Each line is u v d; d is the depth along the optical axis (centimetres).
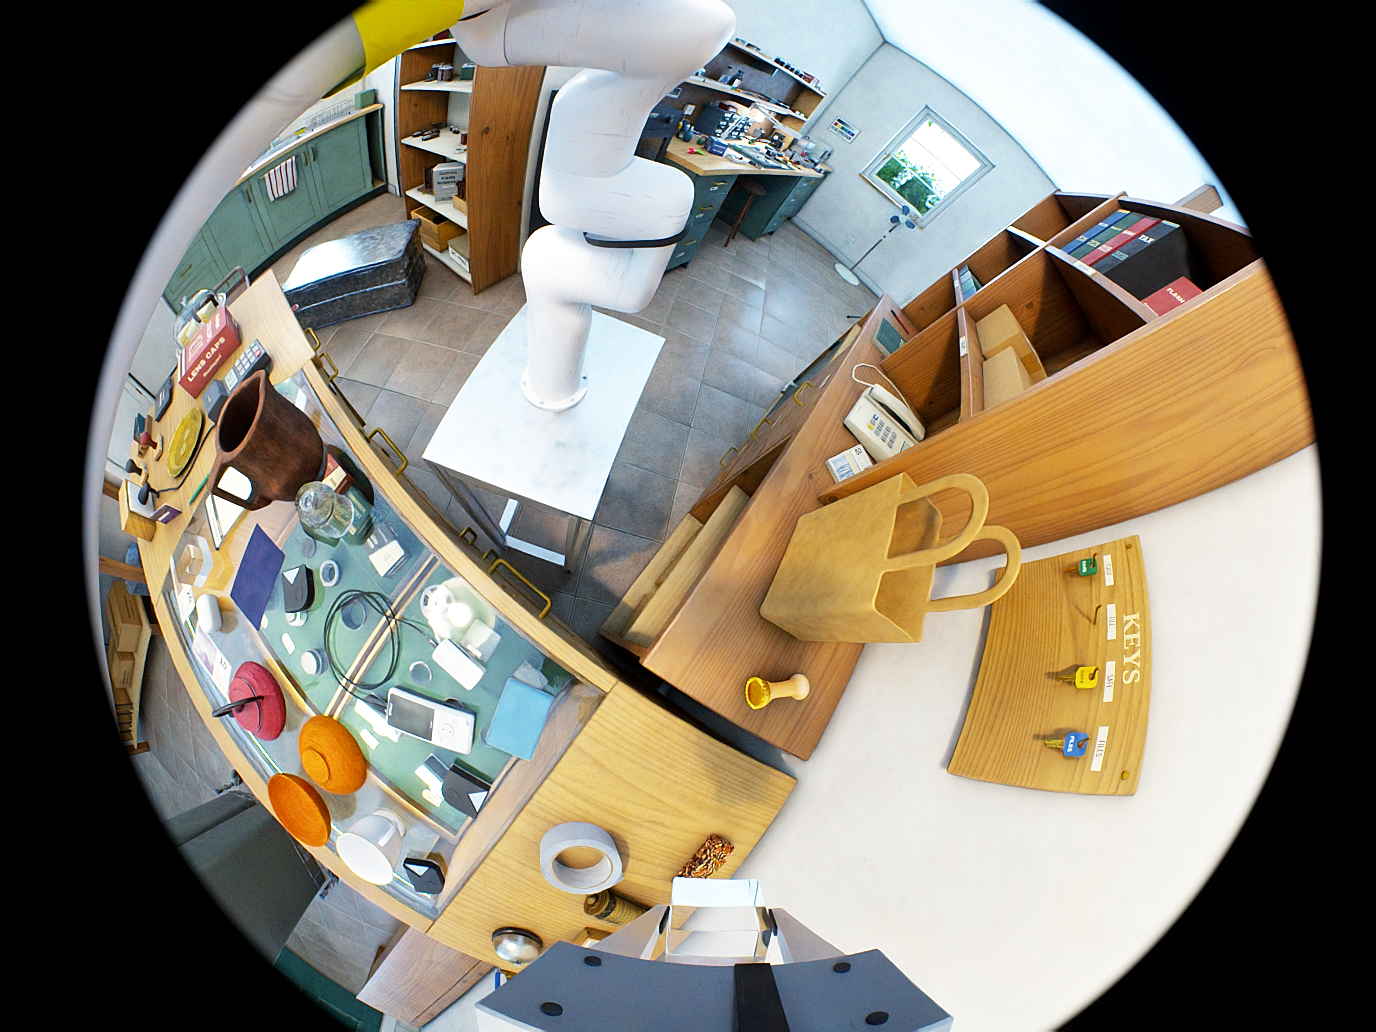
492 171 78.1
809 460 68.6
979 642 41.1
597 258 30.0
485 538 118.1
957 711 36.6
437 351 123.2
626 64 8.0
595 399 58.8
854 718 52.0
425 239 115.5
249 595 20.3
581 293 33.1
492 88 39.1
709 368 182.1
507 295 144.2
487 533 94.7
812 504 65.9
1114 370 17.3
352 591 30.1
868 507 45.6
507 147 71.5
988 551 48.3
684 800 40.7
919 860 23.5
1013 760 23.1
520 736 34.3
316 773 16.9
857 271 310.8
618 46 6.2
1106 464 24.2
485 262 123.2
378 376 108.2
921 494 36.7
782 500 63.0
